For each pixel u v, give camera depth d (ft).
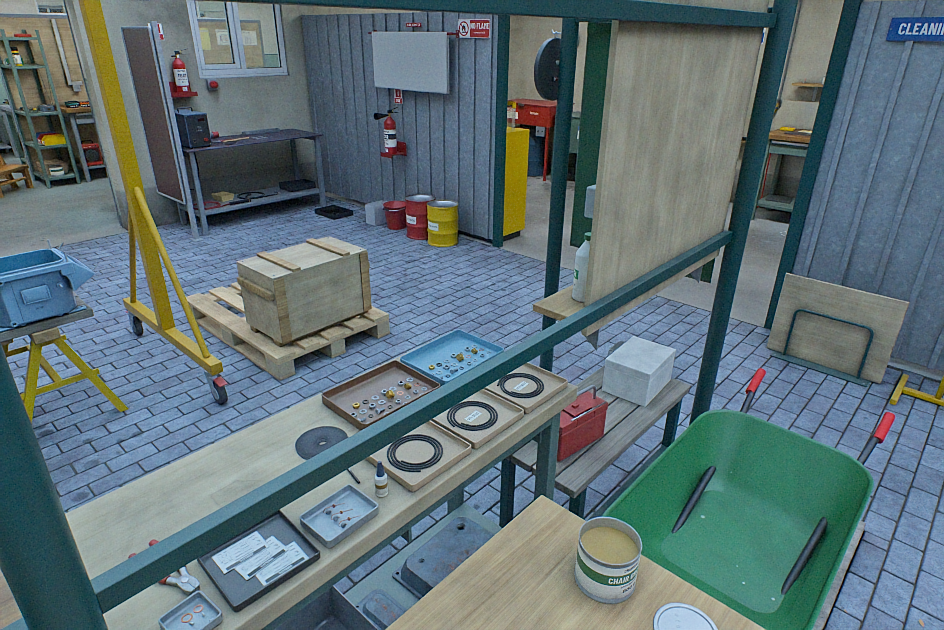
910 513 7.957
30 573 2.110
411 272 15.829
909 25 9.800
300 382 10.782
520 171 17.797
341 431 4.780
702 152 5.994
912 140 10.302
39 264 8.913
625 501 5.432
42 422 9.595
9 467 1.951
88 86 17.254
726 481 6.575
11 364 11.261
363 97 19.834
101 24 8.756
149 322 11.272
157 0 17.482
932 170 10.242
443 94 17.391
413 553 6.208
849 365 11.139
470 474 4.518
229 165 20.541
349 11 22.189
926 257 10.626
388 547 7.336
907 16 9.843
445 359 5.843
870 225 11.119
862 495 5.551
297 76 21.424
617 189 4.915
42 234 18.450
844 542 4.976
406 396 5.242
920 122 10.153
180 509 3.997
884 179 10.750
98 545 3.710
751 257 17.162
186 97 18.862
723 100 5.999
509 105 16.862
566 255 17.161
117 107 9.222
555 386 5.424
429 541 6.347
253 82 20.305
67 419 9.679
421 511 4.180
